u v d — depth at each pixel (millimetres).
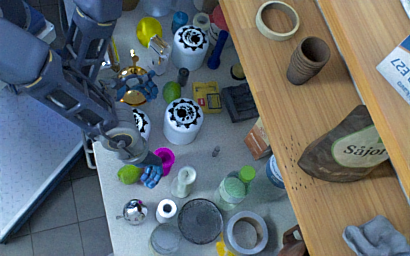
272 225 1104
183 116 1071
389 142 484
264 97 820
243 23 884
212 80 1248
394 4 560
